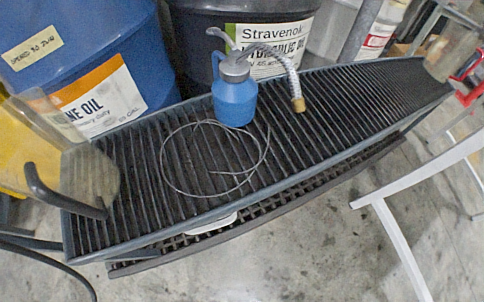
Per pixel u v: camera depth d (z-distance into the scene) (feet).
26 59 0.717
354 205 2.890
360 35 1.643
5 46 0.570
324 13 2.125
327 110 1.437
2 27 0.485
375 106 1.448
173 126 1.394
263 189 1.060
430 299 1.615
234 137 1.368
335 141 1.283
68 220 0.930
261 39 1.611
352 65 1.713
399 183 1.895
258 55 1.780
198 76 2.197
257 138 1.372
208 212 0.987
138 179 1.063
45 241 1.088
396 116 1.447
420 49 3.908
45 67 0.851
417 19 4.459
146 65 1.603
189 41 1.778
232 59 0.885
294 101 0.672
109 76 1.295
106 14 0.948
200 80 2.211
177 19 1.622
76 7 0.737
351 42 1.773
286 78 1.562
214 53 1.046
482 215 2.500
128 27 1.173
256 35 1.564
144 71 1.613
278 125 1.281
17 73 0.753
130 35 1.224
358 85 1.610
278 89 1.504
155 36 1.591
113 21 1.033
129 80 1.496
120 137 1.294
